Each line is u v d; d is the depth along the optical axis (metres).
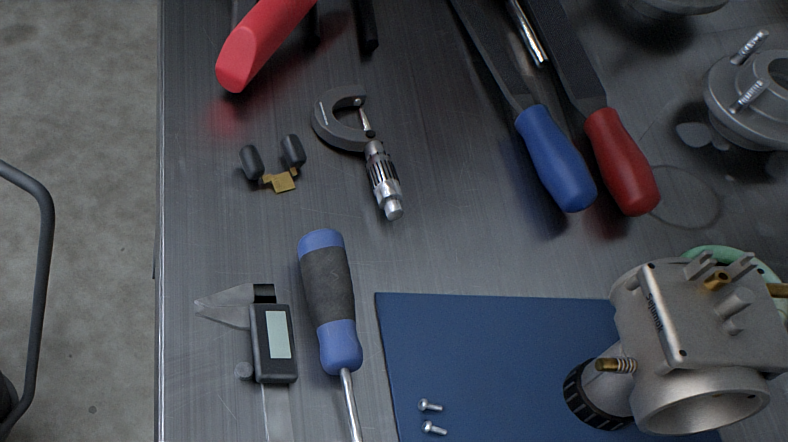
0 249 1.598
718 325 0.357
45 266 0.980
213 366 0.449
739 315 0.361
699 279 0.370
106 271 1.588
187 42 0.579
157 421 0.438
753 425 0.452
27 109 1.790
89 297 1.555
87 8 1.969
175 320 0.462
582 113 0.556
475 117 0.559
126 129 1.779
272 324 0.449
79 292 1.560
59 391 1.452
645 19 0.624
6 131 1.754
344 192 0.518
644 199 0.498
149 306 1.554
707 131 0.566
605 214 0.522
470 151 0.543
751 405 0.369
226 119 0.543
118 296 1.561
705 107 0.578
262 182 0.518
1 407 1.177
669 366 0.357
